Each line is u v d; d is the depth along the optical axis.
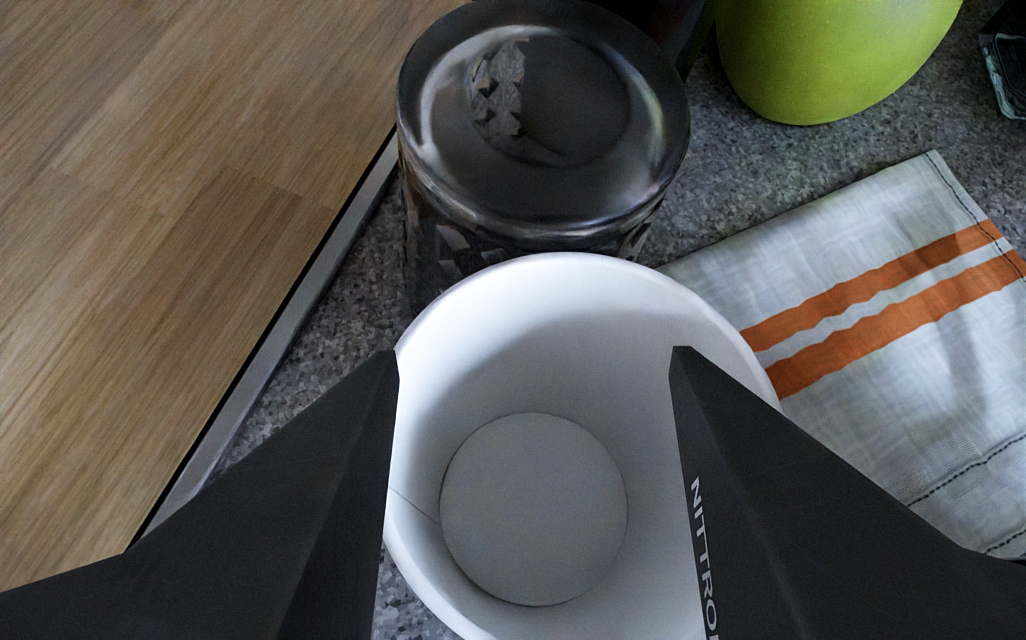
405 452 0.163
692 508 0.086
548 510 0.218
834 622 0.052
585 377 0.205
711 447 0.077
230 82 0.274
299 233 0.250
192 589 0.057
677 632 0.133
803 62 0.247
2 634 0.053
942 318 0.265
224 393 0.224
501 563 0.210
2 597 0.056
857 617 0.052
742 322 0.254
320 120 0.271
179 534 0.063
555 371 0.205
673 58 0.222
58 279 0.234
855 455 0.239
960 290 0.271
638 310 0.169
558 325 0.182
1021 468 0.244
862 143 0.302
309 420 0.081
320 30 0.289
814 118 0.276
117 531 0.204
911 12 0.230
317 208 0.255
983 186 0.299
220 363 0.228
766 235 0.271
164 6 0.286
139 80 0.270
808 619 0.052
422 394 0.167
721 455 0.073
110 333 0.228
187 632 0.052
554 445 0.227
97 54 0.273
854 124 0.306
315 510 0.066
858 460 0.238
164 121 0.263
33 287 0.232
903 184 0.289
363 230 0.260
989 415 0.250
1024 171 0.305
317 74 0.279
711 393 0.084
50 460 0.210
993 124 0.314
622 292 0.166
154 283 0.237
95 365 0.223
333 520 0.067
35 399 0.217
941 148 0.305
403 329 0.246
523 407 0.227
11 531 0.201
